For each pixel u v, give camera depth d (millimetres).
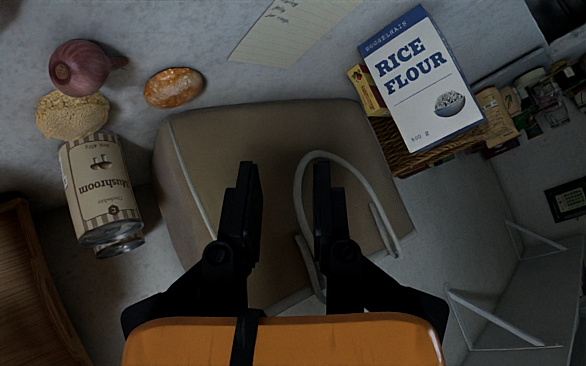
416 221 920
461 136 587
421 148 333
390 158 619
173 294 90
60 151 213
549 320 841
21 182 213
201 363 66
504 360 771
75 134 187
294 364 71
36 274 214
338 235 119
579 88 997
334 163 418
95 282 336
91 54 133
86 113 181
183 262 375
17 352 203
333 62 358
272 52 278
